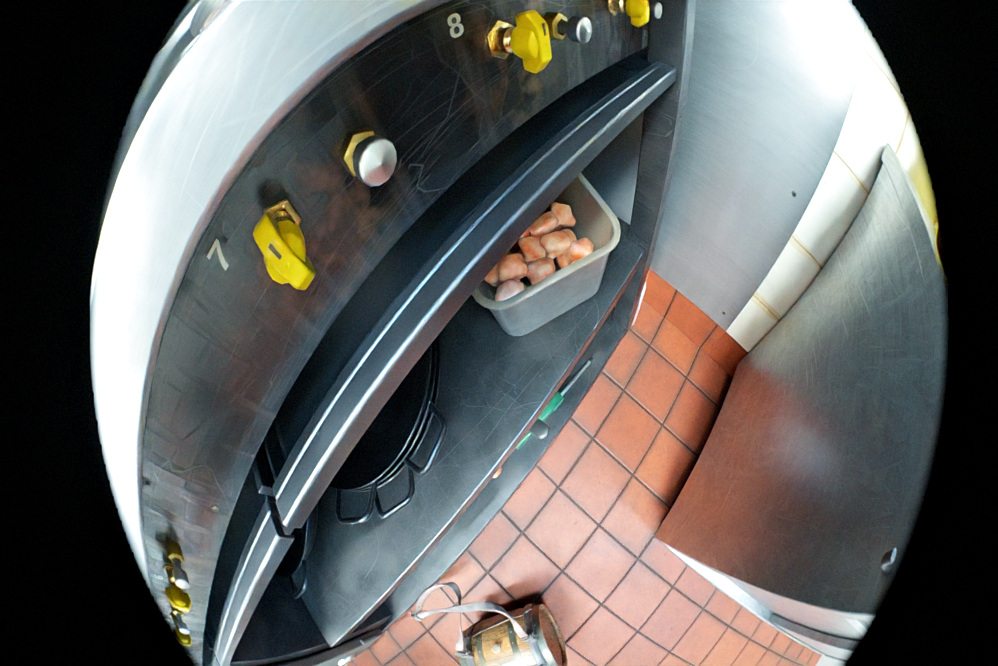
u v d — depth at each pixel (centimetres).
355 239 12.5
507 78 14.0
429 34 9.2
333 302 13.0
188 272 5.1
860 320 15.4
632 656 50.8
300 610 29.1
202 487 7.3
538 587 66.8
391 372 13.5
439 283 14.6
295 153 7.8
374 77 8.7
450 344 48.5
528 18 9.5
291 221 8.4
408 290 14.8
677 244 66.7
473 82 12.7
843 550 6.2
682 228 61.9
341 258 12.3
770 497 23.7
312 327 12.4
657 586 59.6
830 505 11.2
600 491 75.3
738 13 18.0
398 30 8.0
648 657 49.2
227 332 7.9
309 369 17.0
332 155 9.3
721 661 38.8
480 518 61.5
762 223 41.4
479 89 13.2
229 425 9.1
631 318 69.9
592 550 68.8
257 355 9.9
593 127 17.8
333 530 38.3
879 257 11.4
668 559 62.3
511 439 40.9
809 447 19.9
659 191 37.4
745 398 51.7
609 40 17.9
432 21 8.8
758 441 35.8
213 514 8.1
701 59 30.1
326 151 9.0
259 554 9.7
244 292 8.2
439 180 14.8
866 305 14.3
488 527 76.4
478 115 14.3
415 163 13.0
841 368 18.1
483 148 16.0
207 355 7.1
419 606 54.4
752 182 38.2
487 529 76.2
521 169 17.0
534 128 22.4
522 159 20.8
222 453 8.8
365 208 12.1
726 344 72.5
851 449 11.3
